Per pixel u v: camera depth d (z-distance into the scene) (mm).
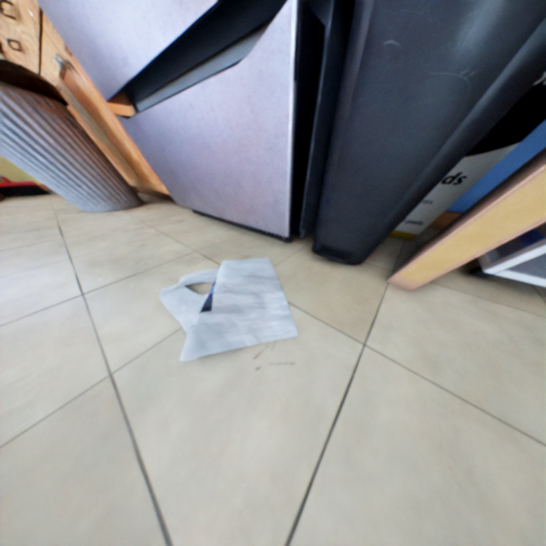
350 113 192
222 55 248
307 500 129
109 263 435
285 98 193
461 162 359
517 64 120
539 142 388
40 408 179
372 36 143
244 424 167
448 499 129
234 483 136
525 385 193
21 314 291
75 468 143
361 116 183
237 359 221
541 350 228
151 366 215
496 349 230
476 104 142
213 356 225
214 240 557
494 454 148
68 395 189
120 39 266
